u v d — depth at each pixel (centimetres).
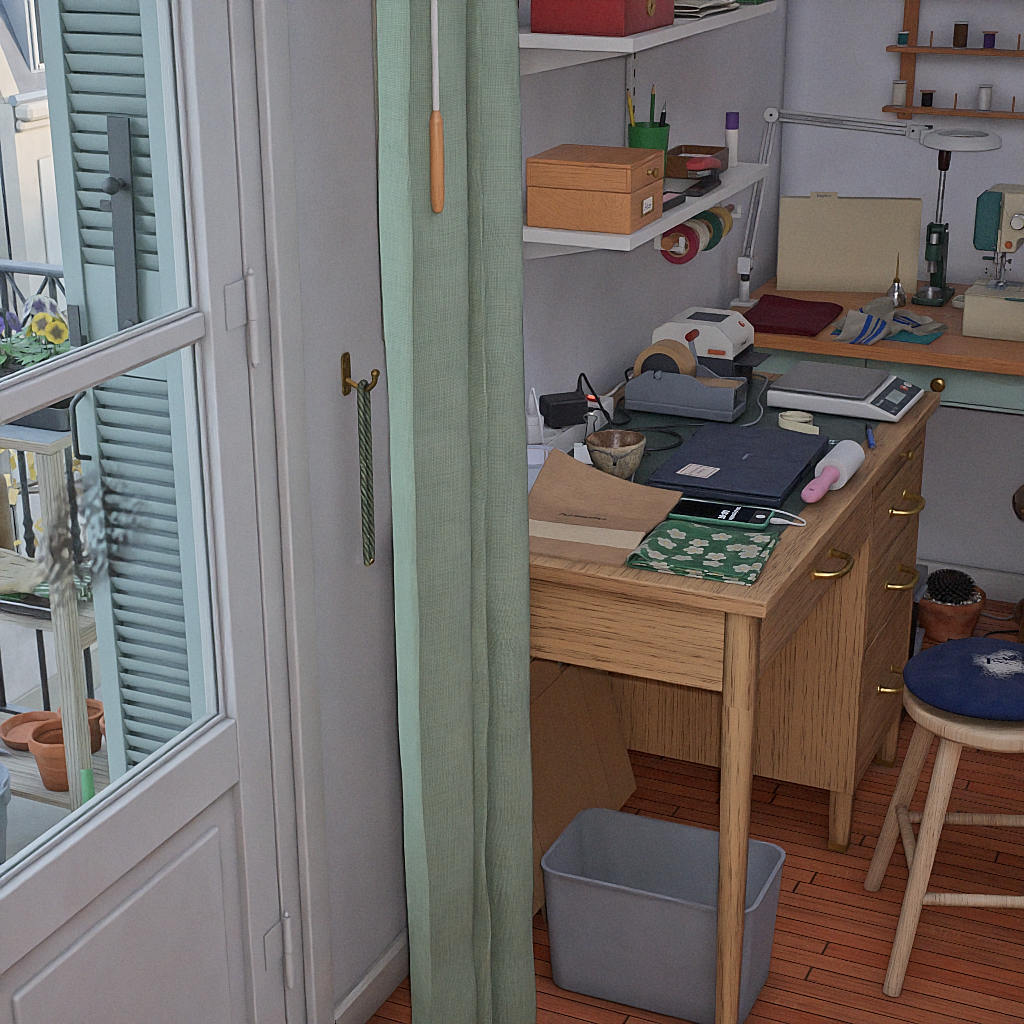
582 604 257.9
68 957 212.6
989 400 361.0
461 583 235.5
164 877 229.0
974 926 306.0
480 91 216.1
